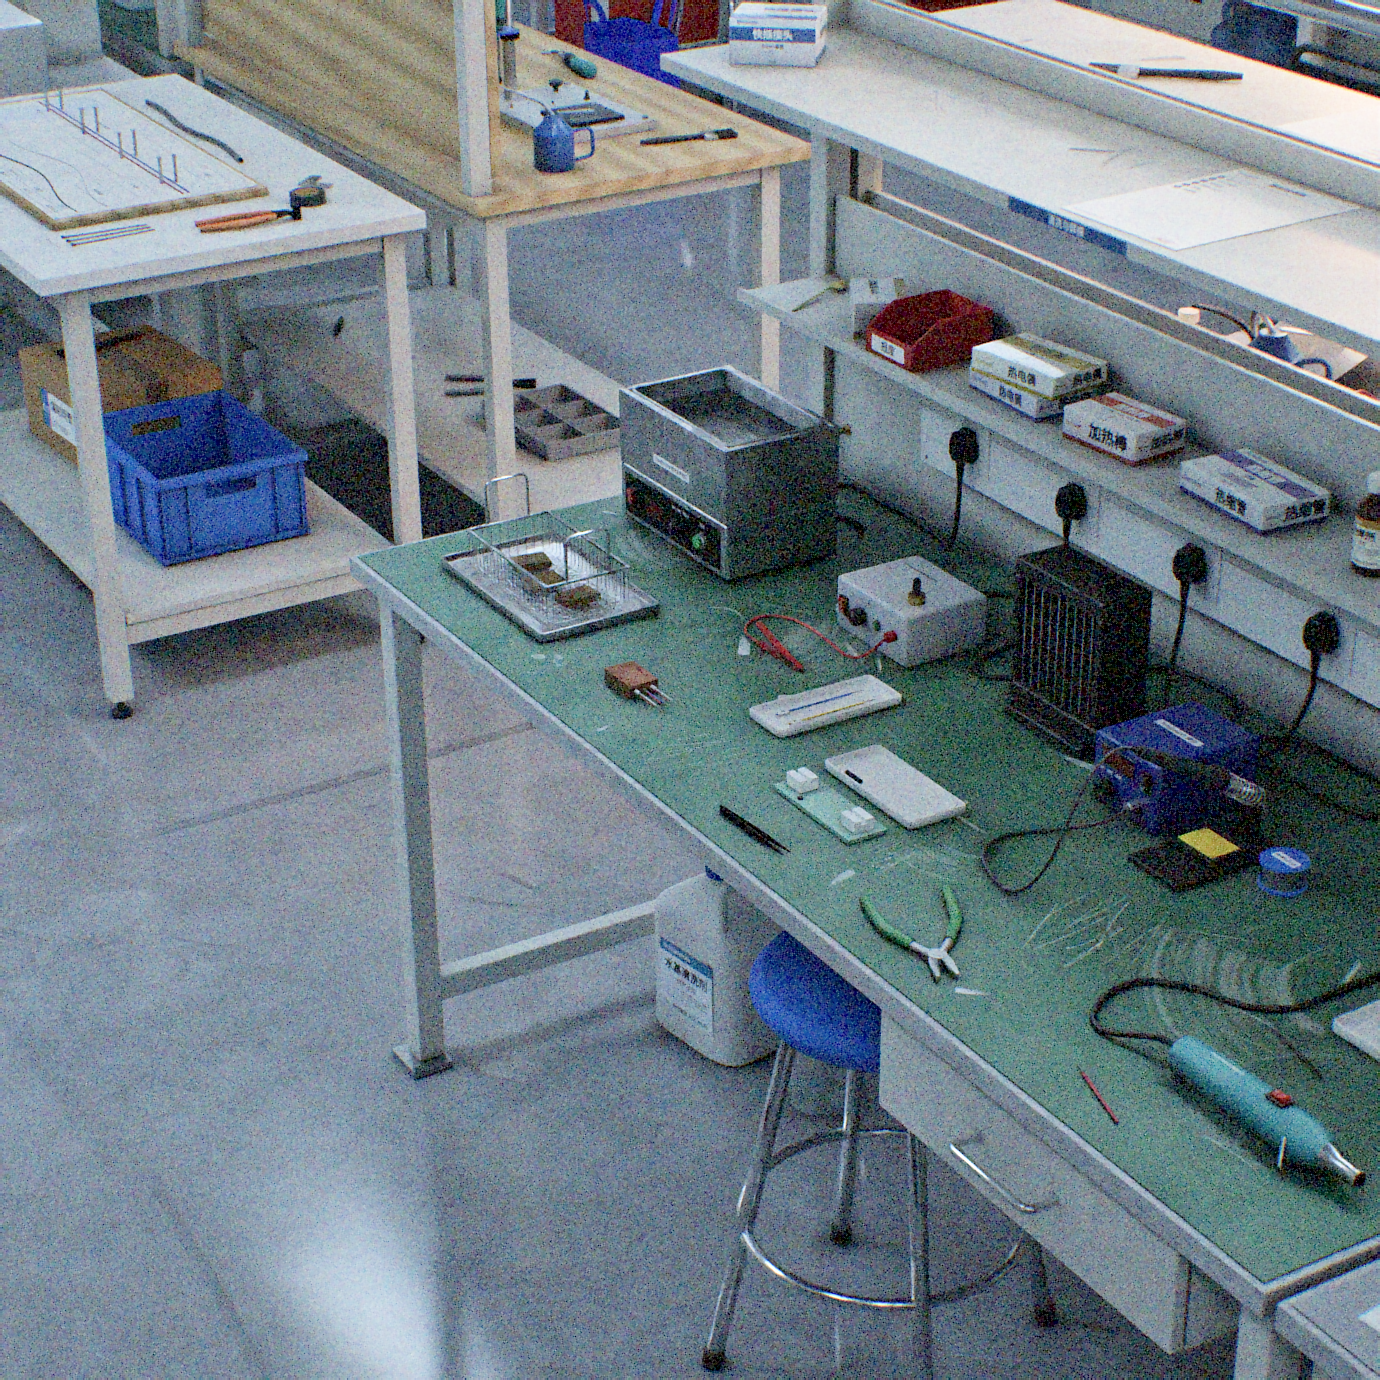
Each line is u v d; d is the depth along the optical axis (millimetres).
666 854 4583
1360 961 2779
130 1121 3929
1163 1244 2457
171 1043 4103
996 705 3291
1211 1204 2430
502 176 5117
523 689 3345
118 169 5133
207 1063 4056
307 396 6516
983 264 3555
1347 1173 2423
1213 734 3036
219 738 4972
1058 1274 3601
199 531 5165
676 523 3651
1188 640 3379
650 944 4334
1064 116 3296
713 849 2999
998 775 3136
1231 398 3202
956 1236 3674
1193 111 3161
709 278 7261
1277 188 3017
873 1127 3546
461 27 4867
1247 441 3196
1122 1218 2504
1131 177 3067
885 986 2752
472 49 4883
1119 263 7332
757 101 3412
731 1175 3799
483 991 4219
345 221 4879
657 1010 4127
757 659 3410
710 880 3990
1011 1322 3518
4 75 5829
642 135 5355
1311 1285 2353
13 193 5004
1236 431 3208
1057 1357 3457
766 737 3225
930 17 3588
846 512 3817
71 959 4315
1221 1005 2711
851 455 3939
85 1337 3513
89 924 4407
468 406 5883
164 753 4923
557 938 4087
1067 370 3328
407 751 3808
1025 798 3087
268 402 6483
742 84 3447
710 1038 4025
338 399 5954
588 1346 3486
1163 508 3105
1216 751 3003
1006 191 3025
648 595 3548
